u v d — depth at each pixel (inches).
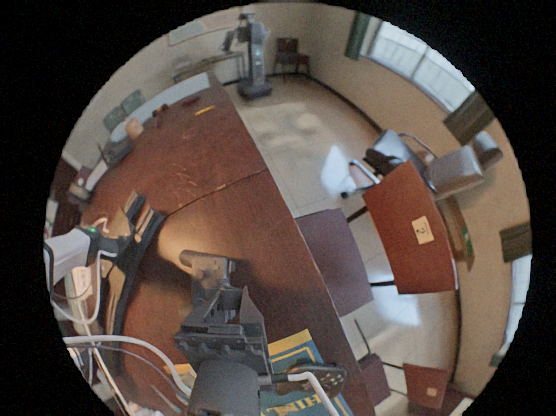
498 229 15.17
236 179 12.97
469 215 29.19
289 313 11.00
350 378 9.86
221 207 12.33
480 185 19.43
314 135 51.88
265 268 11.58
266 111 54.38
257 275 11.44
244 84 47.29
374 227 45.12
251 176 13.16
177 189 12.47
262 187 12.93
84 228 4.13
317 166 48.28
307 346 10.47
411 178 12.21
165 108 15.61
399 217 15.30
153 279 10.56
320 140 51.42
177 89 18.95
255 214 12.38
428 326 38.98
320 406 8.94
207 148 13.68
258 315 4.89
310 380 3.70
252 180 13.02
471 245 29.44
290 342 10.48
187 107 15.97
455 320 39.64
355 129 55.55
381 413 28.93
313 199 45.45
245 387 2.90
